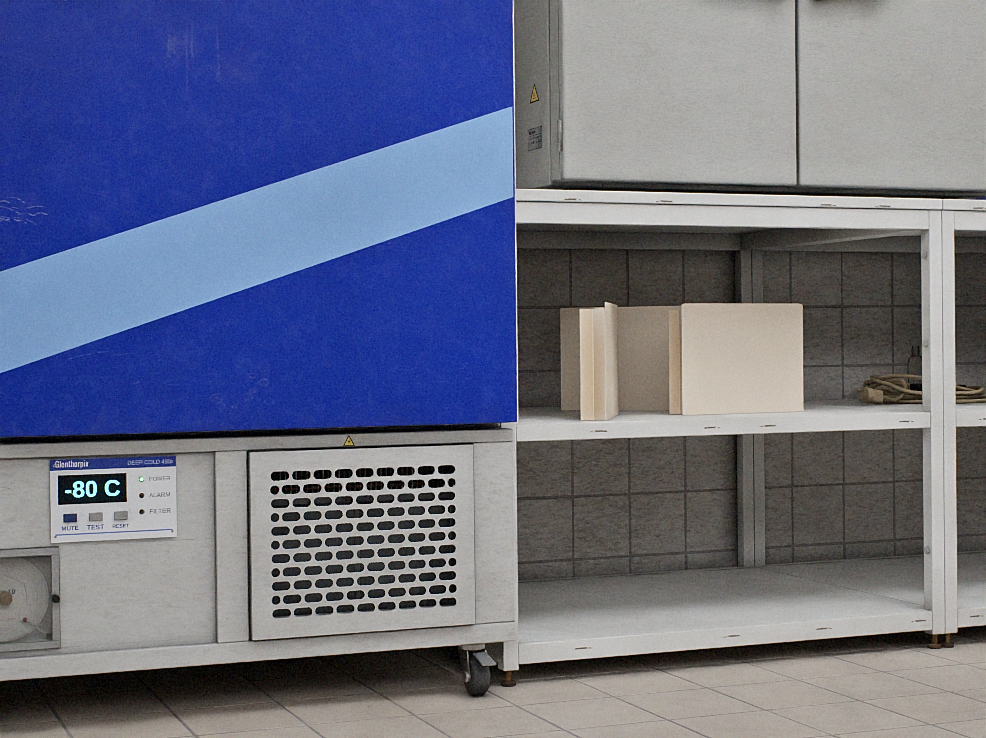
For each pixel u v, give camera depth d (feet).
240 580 9.611
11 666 9.166
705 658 11.323
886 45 11.699
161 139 9.336
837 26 11.558
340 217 9.702
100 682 10.742
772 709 9.752
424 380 9.891
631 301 13.707
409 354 9.857
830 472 14.379
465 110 9.971
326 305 9.677
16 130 9.060
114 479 9.376
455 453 10.029
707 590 12.628
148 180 9.312
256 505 9.604
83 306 9.190
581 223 10.607
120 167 9.258
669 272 13.827
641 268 13.737
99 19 9.212
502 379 10.065
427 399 9.898
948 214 11.576
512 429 10.199
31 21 9.085
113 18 9.239
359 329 9.748
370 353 9.772
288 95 9.590
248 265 9.513
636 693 10.222
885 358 14.569
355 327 9.739
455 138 9.949
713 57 11.220
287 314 9.596
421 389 9.885
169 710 9.906
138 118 9.291
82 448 9.293
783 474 14.219
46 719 9.683
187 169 9.389
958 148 11.916
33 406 9.101
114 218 9.248
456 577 10.036
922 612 11.527
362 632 9.882
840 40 11.567
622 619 11.351
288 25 9.588
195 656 9.522
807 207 11.188
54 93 9.130
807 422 11.194
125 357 9.274
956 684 10.384
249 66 9.509
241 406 9.505
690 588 12.740
